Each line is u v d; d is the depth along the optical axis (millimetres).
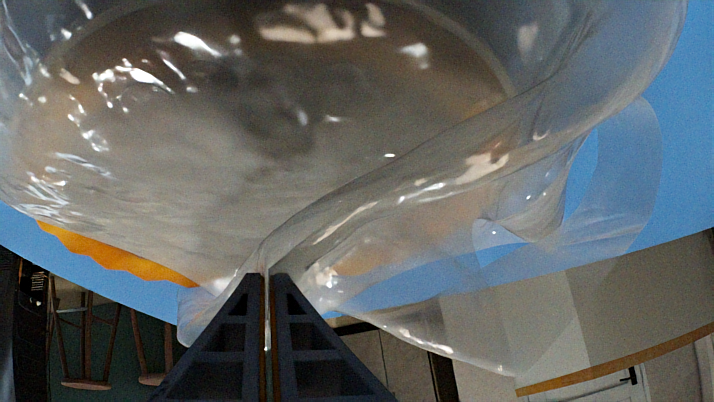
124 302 406
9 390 1479
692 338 1171
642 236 460
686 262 1289
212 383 83
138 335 2072
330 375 87
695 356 2396
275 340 92
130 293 385
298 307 108
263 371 81
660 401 2352
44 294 1992
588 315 1233
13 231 251
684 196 371
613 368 1156
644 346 1177
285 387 75
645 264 1294
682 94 220
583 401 2523
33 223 247
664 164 301
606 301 1249
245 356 83
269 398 2341
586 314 1234
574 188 315
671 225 446
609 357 1172
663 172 314
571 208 349
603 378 2561
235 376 83
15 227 247
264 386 76
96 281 349
